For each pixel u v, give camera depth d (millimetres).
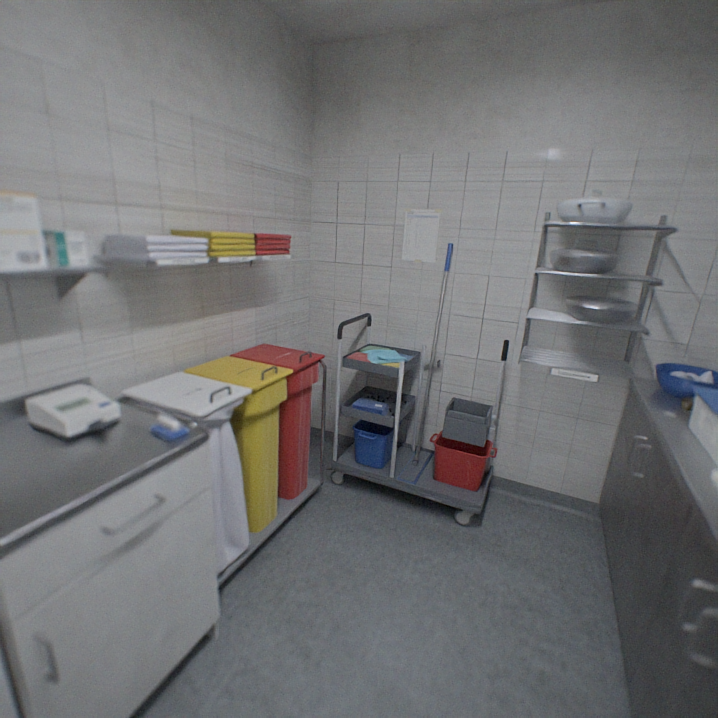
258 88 2120
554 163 2108
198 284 1983
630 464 1771
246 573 1935
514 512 2477
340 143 2553
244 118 2069
